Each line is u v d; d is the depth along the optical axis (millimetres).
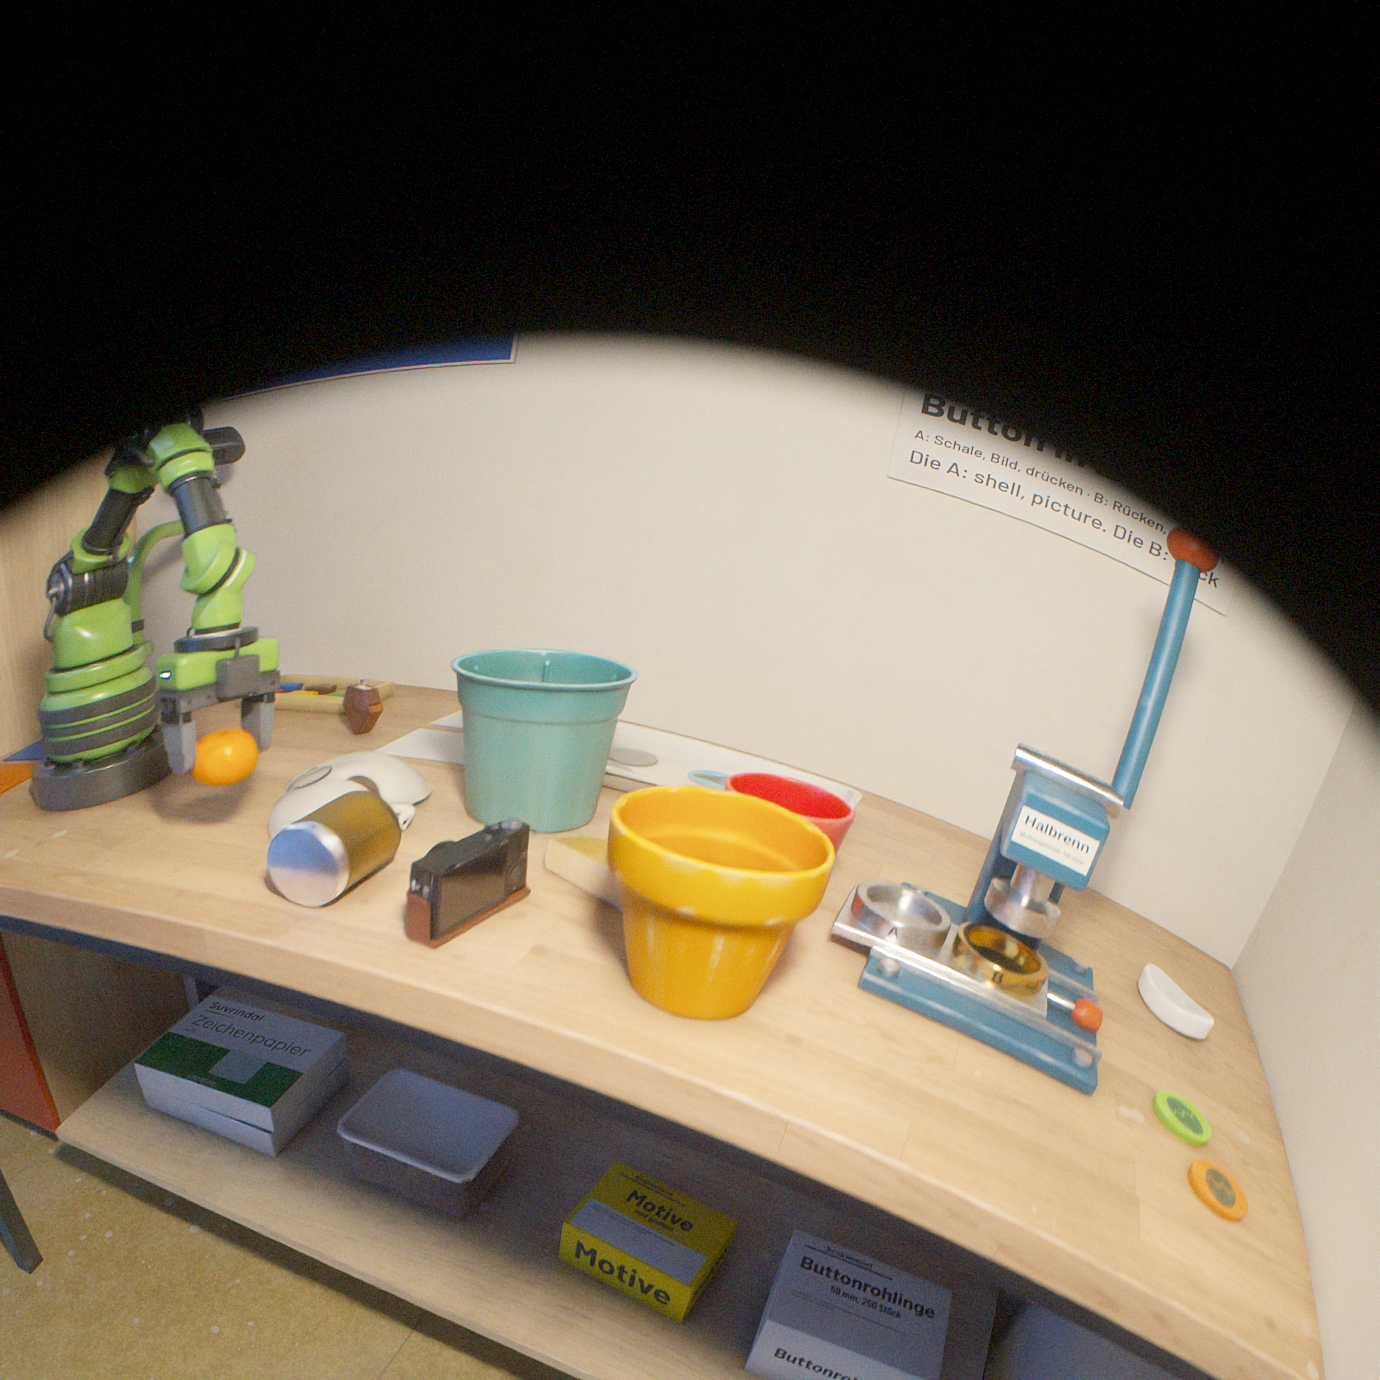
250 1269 1540
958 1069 595
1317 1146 576
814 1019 603
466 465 722
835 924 643
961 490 555
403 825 709
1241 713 602
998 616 674
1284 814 662
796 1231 1249
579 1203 1289
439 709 961
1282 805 656
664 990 567
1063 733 752
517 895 649
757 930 508
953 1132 552
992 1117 568
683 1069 552
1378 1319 435
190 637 514
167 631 1045
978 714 788
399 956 598
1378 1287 443
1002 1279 596
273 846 594
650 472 677
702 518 713
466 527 806
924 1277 1392
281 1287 1526
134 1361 1412
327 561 891
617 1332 1271
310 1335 1478
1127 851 823
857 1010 619
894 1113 554
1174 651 399
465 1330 1515
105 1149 1376
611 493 716
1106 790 499
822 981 635
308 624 991
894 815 891
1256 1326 495
